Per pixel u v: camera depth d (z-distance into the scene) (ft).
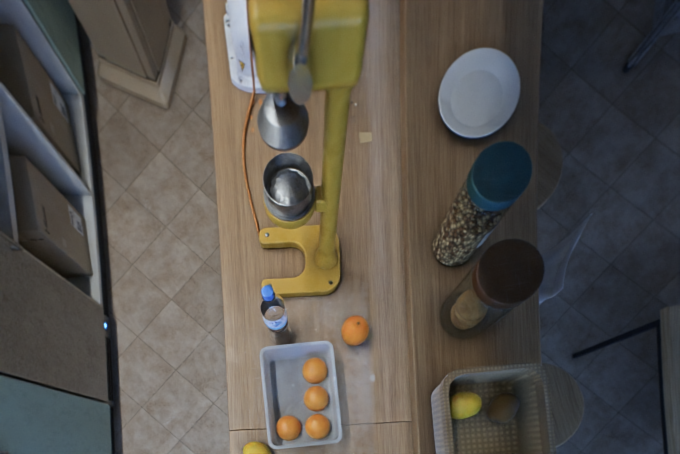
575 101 5.508
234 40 2.297
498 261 1.499
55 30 4.753
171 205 5.471
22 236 4.240
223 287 2.432
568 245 4.043
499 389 1.894
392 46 2.480
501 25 1.972
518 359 1.919
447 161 1.953
